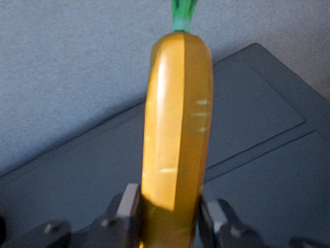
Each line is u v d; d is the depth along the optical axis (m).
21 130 0.388
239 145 0.277
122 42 0.325
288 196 0.232
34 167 0.387
